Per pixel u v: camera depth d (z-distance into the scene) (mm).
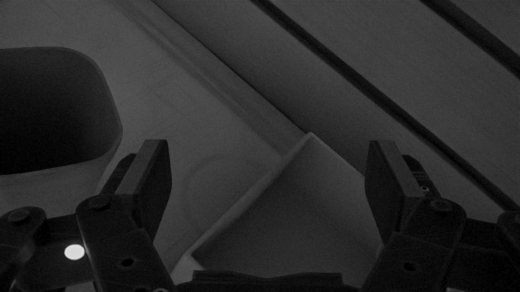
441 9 271
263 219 296
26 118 216
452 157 317
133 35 359
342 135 348
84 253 110
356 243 312
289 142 352
